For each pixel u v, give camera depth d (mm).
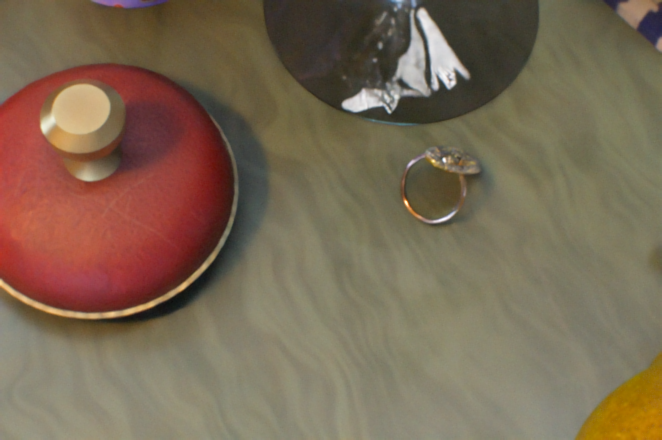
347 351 353
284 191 374
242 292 360
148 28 398
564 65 395
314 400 347
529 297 361
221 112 386
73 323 355
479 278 364
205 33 398
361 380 350
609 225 372
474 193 375
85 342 353
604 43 399
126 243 338
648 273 365
